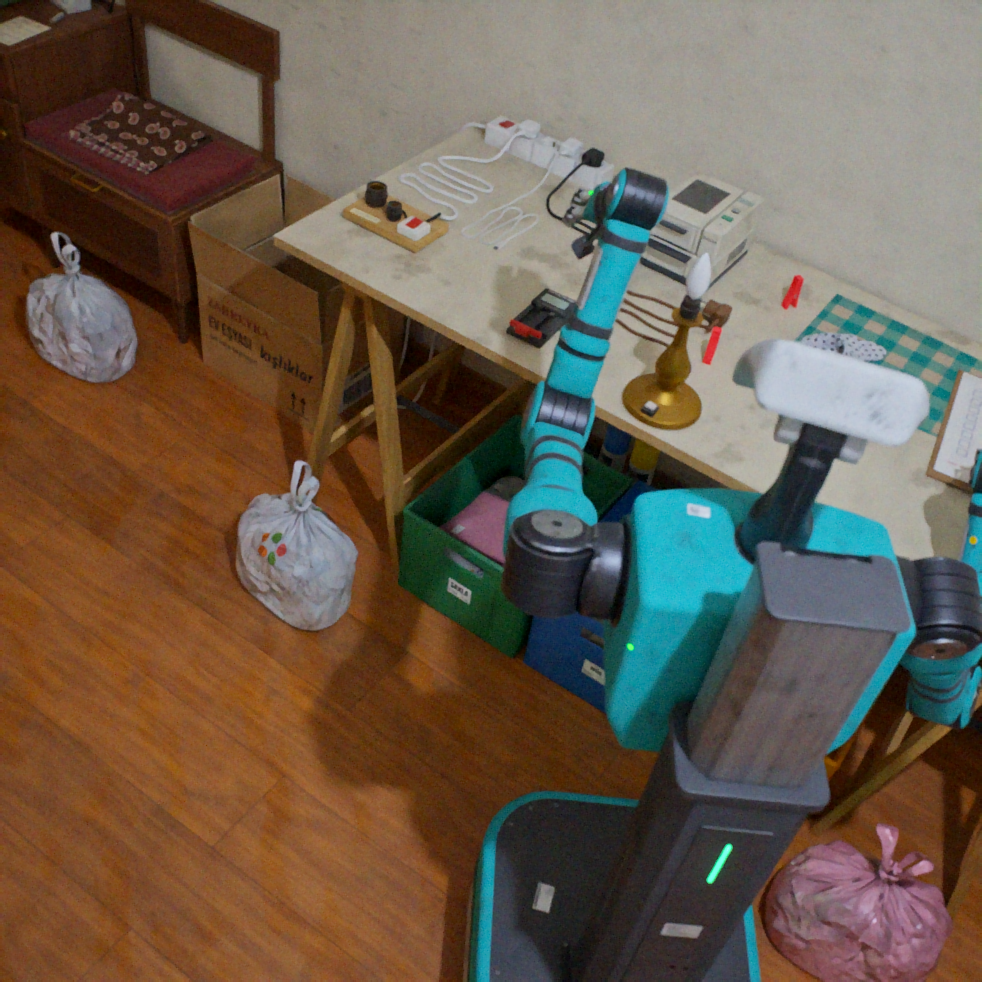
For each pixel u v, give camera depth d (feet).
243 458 8.899
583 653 7.356
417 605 8.071
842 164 6.806
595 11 7.189
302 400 9.051
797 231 7.219
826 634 3.226
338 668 7.602
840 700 3.447
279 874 6.529
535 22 7.481
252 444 9.023
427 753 7.223
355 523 8.557
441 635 7.907
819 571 3.322
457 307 6.445
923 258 6.834
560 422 4.907
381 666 7.657
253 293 8.661
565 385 4.932
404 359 10.025
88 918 6.207
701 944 4.575
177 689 7.326
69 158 9.132
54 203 9.584
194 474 8.709
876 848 7.133
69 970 5.998
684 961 4.698
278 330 8.747
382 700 7.465
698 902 4.313
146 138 9.217
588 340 4.860
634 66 7.244
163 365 9.567
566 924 5.635
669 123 7.323
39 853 6.433
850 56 6.428
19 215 10.866
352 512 8.634
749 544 3.860
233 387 9.479
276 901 6.413
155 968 6.064
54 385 9.223
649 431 5.883
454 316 6.380
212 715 7.222
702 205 6.763
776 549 3.365
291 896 6.445
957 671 4.444
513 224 7.151
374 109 8.698
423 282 6.578
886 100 6.447
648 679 3.985
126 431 8.949
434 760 7.194
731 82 6.927
